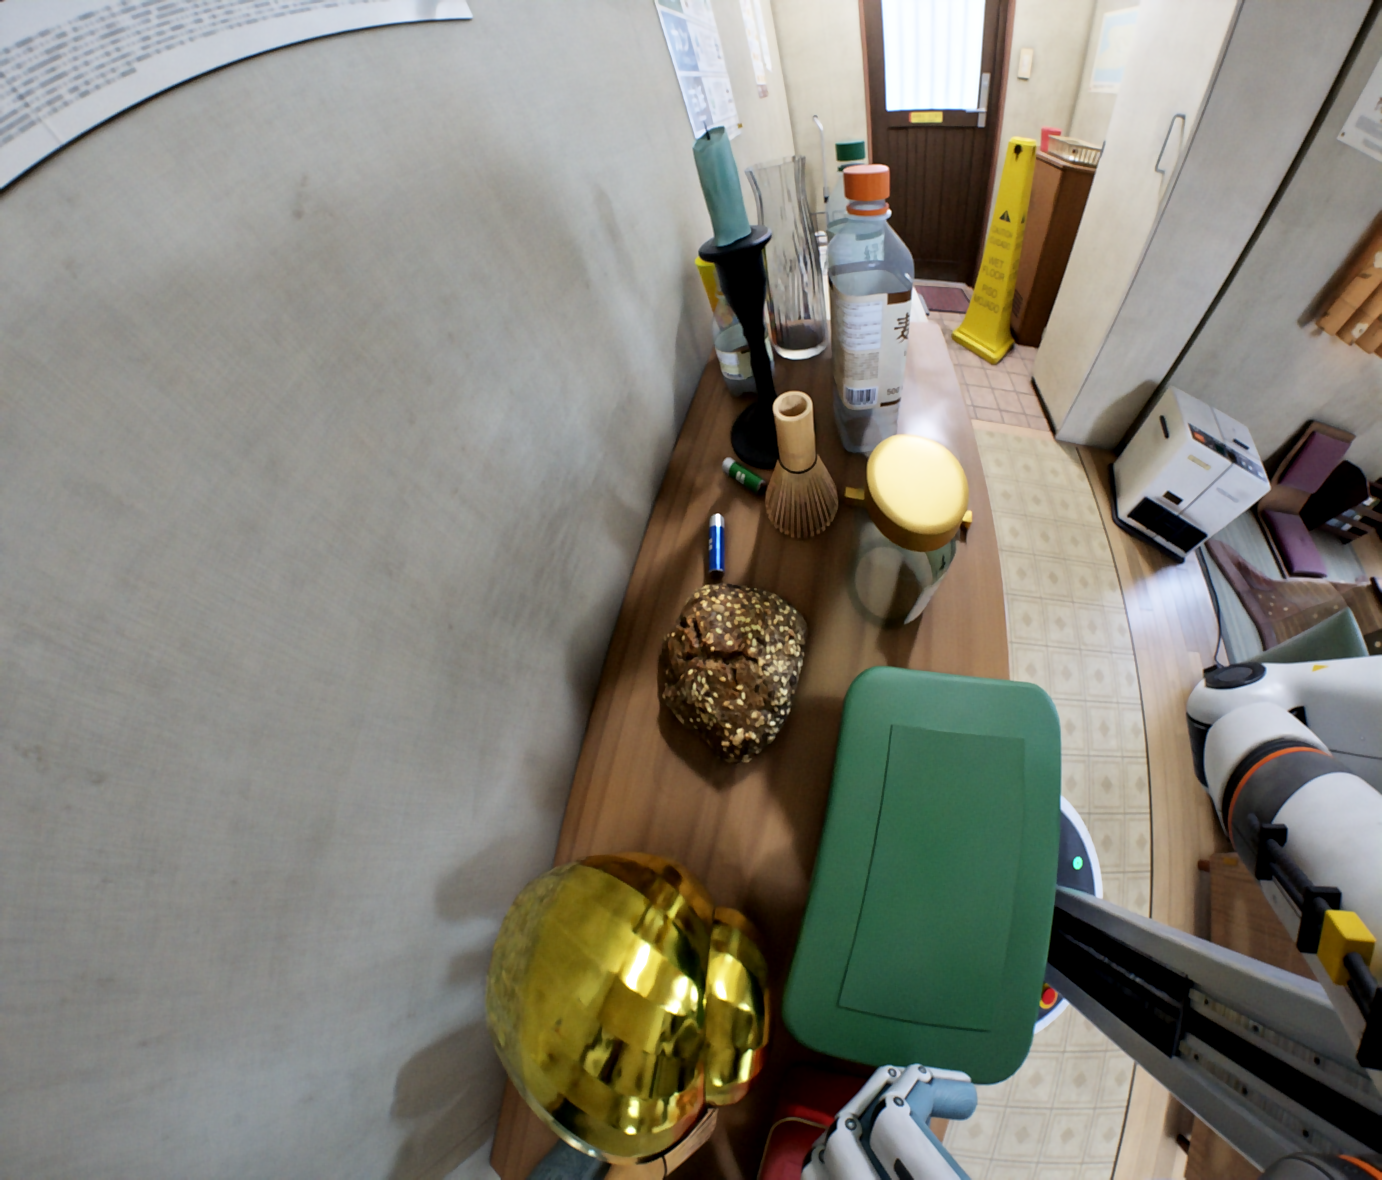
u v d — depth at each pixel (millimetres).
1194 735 91
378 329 92
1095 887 293
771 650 210
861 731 127
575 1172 64
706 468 346
